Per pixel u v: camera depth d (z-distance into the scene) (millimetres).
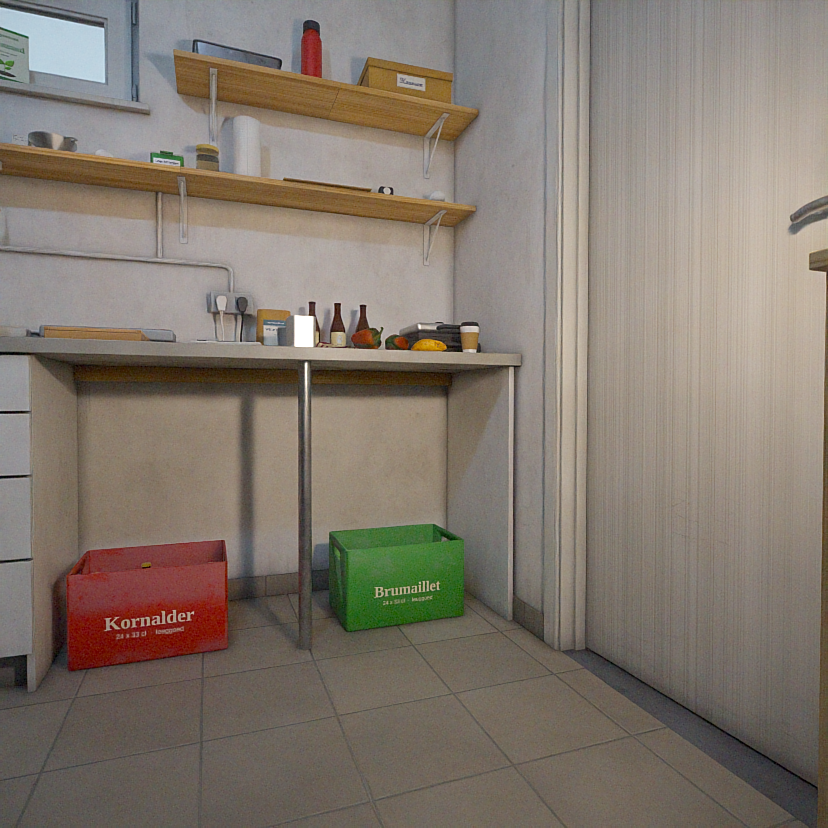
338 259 2214
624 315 1530
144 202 1974
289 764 1146
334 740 1228
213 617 1660
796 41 1099
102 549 1805
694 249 1320
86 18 2021
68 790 1069
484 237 2115
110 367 1895
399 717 1318
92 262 1923
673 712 1340
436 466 2374
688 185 1335
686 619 1348
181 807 1025
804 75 1085
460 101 2309
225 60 1832
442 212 2177
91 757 1168
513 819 996
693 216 1322
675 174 1370
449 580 1919
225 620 1673
